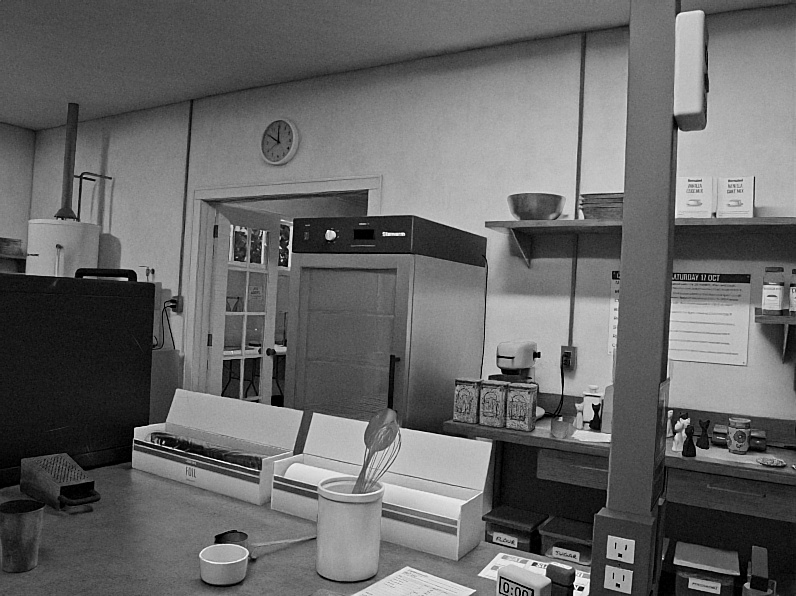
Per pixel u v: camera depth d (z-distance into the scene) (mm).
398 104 3586
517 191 3208
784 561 2545
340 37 3286
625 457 808
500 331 3234
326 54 3530
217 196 4291
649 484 792
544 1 2763
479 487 1324
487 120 3303
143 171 4732
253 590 1046
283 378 8727
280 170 4025
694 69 768
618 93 2959
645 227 804
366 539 1109
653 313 796
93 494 1388
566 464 2433
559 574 1013
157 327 4463
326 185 3815
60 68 3904
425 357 2719
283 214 8544
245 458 1562
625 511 805
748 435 2265
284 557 1191
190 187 4454
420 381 2689
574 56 3072
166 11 3046
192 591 1026
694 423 2712
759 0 2590
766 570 760
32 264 4456
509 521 2653
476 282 3166
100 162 5020
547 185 3128
